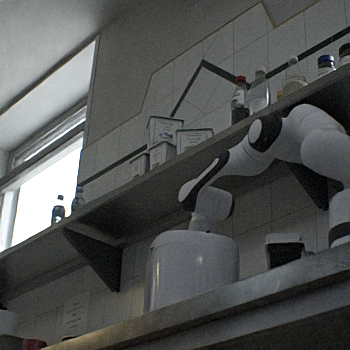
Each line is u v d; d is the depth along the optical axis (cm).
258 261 268.6
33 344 241.8
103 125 394.9
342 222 169.2
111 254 331.7
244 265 273.4
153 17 395.7
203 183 230.5
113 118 389.3
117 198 300.4
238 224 283.9
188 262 204.3
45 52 457.7
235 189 284.5
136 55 394.8
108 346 194.5
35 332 372.0
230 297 165.5
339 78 220.8
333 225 171.4
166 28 380.7
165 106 353.2
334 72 222.1
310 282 149.8
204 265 204.6
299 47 293.2
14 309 397.7
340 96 233.9
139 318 188.2
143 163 295.0
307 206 259.7
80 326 341.7
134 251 330.4
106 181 370.3
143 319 186.8
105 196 297.9
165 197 298.1
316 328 175.3
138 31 402.9
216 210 237.1
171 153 288.2
